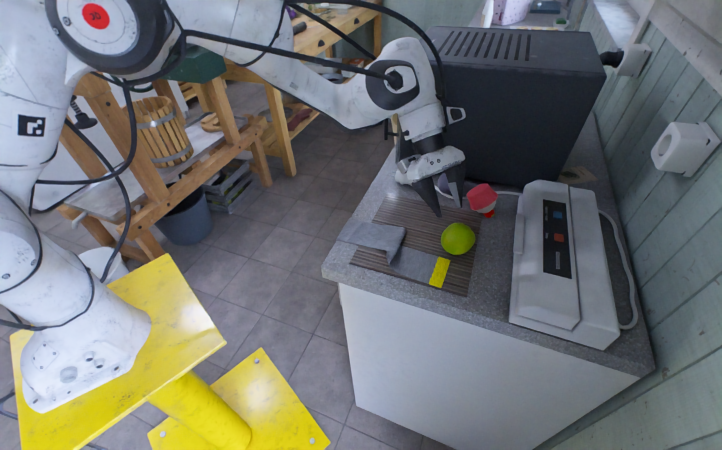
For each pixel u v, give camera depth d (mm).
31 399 576
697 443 424
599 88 633
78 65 403
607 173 885
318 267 1853
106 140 2578
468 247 661
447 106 625
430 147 626
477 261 687
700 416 430
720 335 431
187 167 1780
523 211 722
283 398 1340
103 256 1719
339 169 2568
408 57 578
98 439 1278
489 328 612
